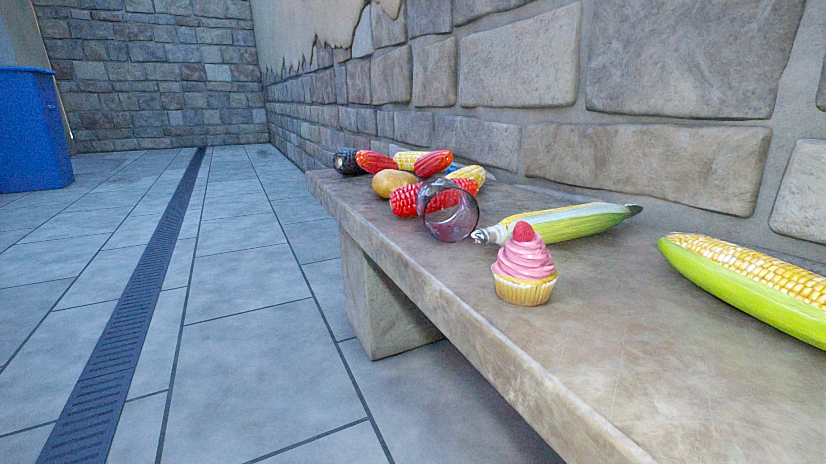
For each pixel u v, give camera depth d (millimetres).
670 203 584
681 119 561
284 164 4053
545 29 741
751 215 500
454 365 985
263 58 4995
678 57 536
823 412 246
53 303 1310
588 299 386
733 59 481
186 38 5182
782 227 462
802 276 311
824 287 296
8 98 2732
